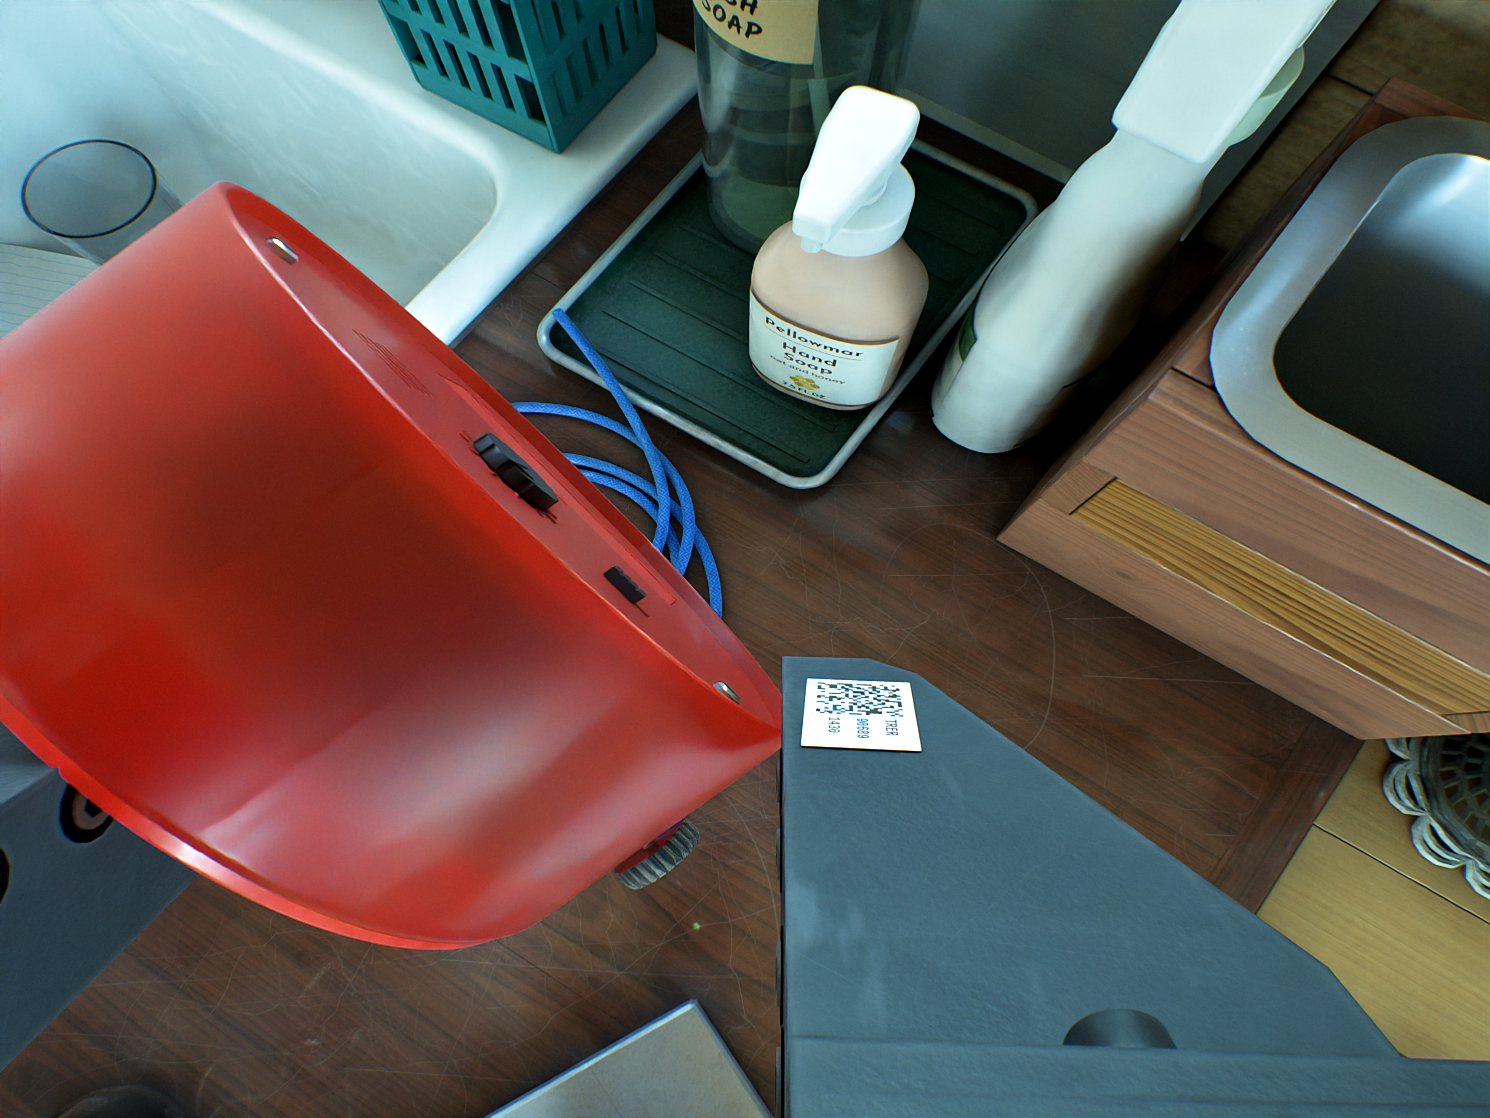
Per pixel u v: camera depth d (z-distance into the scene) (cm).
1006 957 6.6
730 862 37.5
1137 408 26.2
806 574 40.6
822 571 40.6
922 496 41.5
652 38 45.1
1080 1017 6.0
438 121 45.6
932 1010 6.1
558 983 36.3
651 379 42.4
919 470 41.8
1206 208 42.9
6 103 57.3
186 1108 35.2
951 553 40.8
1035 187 45.6
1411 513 24.4
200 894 37.1
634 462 41.9
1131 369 39.5
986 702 39.2
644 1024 35.9
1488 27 30.7
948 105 45.9
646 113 45.5
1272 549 29.0
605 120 45.3
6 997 8.6
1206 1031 5.9
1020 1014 6.0
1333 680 35.0
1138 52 37.8
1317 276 26.2
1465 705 31.1
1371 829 41.7
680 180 44.0
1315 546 27.5
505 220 43.9
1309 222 26.6
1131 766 38.5
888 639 39.8
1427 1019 39.7
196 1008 36.0
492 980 36.3
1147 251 29.1
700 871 37.4
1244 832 37.8
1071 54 39.6
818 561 40.7
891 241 30.6
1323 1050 5.8
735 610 40.1
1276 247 26.4
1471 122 27.5
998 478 41.7
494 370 43.0
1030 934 6.8
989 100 44.2
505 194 44.4
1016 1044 5.0
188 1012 36.0
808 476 41.1
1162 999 6.2
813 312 34.2
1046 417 38.1
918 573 40.6
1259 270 26.2
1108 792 38.2
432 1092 35.3
